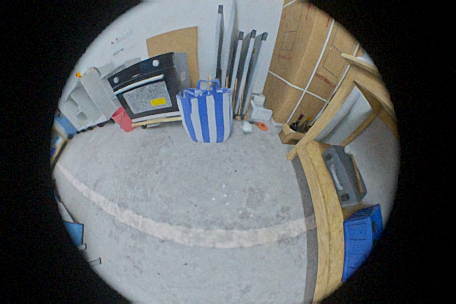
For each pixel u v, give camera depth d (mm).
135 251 266
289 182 588
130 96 463
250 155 696
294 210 479
